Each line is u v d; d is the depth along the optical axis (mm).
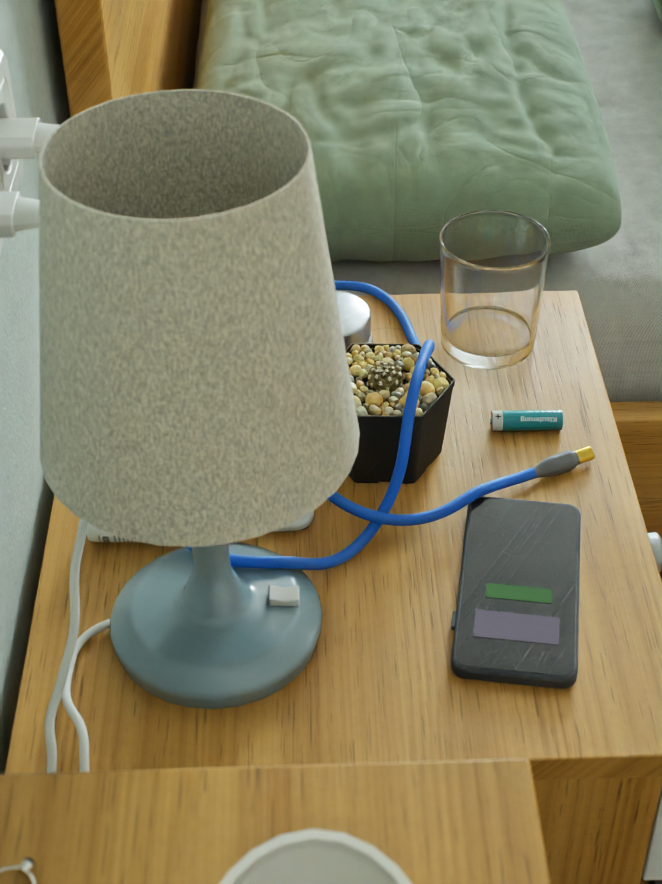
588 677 831
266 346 656
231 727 804
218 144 725
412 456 943
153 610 841
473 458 981
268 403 671
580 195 1207
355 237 1222
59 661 843
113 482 690
